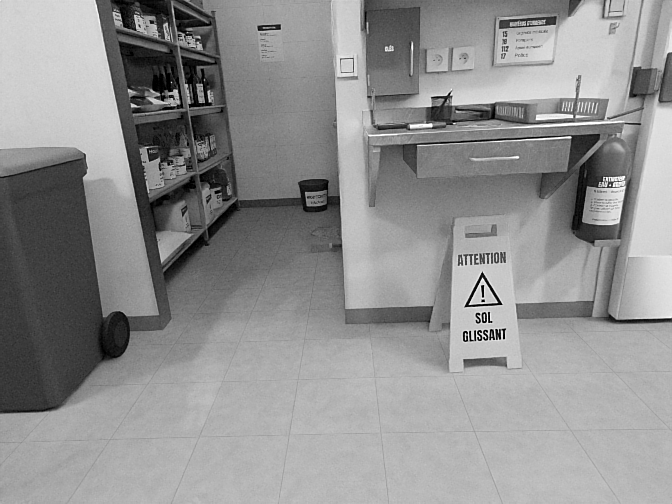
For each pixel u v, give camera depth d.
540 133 1.412
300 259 3.042
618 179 1.732
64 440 1.513
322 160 4.384
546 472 1.285
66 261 1.681
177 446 1.456
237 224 3.973
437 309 1.972
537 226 1.975
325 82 4.145
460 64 1.750
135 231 2.040
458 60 1.759
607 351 1.835
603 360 1.778
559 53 1.744
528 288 2.075
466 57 1.755
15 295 1.482
